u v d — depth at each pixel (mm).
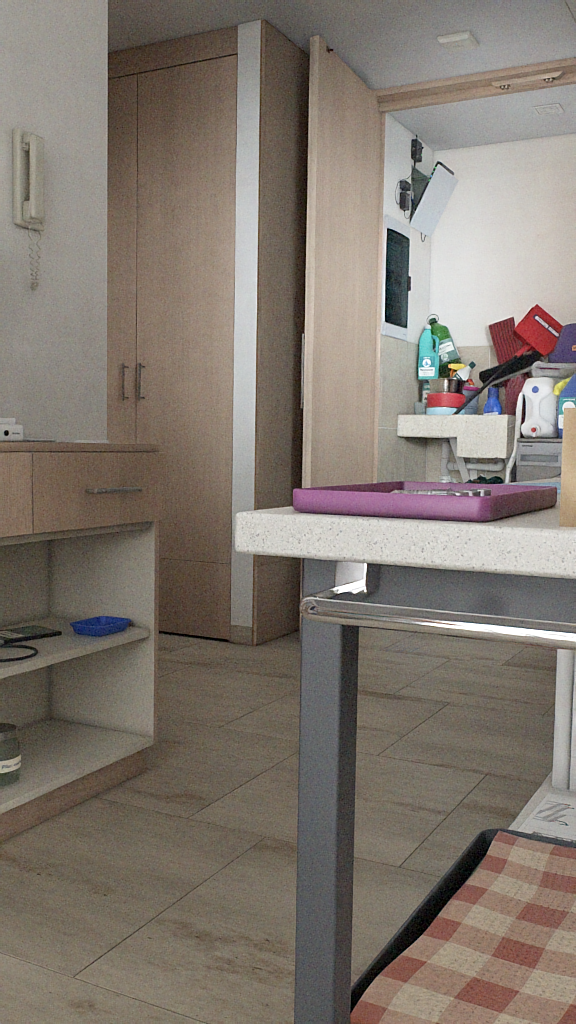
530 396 4277
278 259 3842
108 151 4026
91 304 2539
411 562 590
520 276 4932
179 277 3903
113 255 4047
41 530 1905
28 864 1834
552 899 960
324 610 550
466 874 1081
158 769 2377
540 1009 771
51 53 2359
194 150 3834
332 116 3877
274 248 3809
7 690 2322
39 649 2054
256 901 1701
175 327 3926
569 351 4451
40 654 2007
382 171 4498
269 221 3762
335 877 667
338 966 677
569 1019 758
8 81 2238
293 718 2839
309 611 556
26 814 1994
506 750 2573
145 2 3536
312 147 3748
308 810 672
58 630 2214
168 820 2058
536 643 497
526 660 3666
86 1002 1387
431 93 4316
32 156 2245
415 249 4935
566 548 546
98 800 2166
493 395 4683
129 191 3990
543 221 4862
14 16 2244
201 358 3878
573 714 1364
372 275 4413
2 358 2266
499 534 564
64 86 2406
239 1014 1364
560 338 4529
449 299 5111
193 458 3925
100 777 2207
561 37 3775
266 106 3696
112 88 3998
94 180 2525
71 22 2416
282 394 3930
